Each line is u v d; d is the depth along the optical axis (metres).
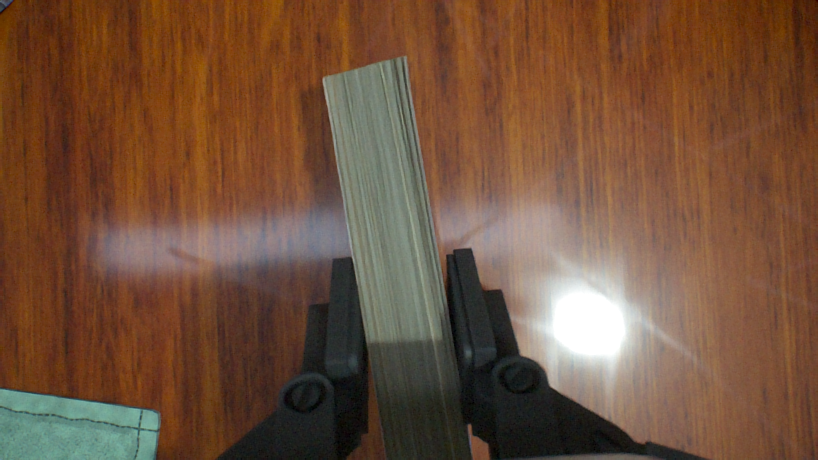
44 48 0.267
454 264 0.156
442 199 0.257
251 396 0.259
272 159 0.261
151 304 0.262
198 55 0.264
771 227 0.249
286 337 0.259
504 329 0.144
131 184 0.264
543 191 0.254
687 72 0.252
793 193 0.249
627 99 0.253
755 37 0.251
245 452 0.120
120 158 0.264
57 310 0.264
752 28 0.251
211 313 0.261
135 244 0.263
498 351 0.139
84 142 0.265
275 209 0.260
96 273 0.264
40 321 0.265
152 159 0.264
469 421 0.145
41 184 0.266
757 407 0.248
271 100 0.261
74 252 0.264
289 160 0.260
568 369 0.252
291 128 0.261
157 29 0.265
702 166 0.251
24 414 0.261
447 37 0.258
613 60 0.254
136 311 0.262
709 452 0.248
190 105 0.263
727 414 0.248
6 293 0.266
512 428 0.115
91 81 0.266
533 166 0.255
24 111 0.267
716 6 0.252
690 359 0.250
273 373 0.259
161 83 0.264
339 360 0.128
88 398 0.263
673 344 0.250
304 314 0.258
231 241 0.261
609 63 0.254
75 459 0.260
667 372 0.250
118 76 0.265
